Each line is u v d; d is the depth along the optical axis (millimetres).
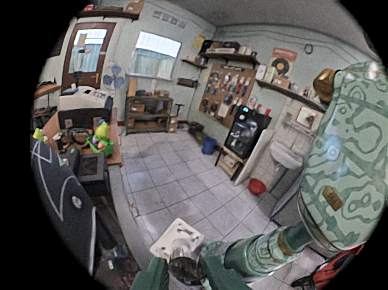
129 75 1654
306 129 1331
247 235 996
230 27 1959
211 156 2266
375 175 56
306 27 927
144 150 1727
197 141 2603
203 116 2779
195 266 52
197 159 2035
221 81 2293
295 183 1318
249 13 1285
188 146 2312
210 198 1376
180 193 1297
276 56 1472
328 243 90
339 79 183
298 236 220
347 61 661
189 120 3185
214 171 1892
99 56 1061
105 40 964
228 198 1458
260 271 243
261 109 1458
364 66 83
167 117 2516
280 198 1604
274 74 1433
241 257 320
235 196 1523
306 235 198
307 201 190
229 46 1792
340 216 97
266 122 1579
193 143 2483
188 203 1208
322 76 247
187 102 2983
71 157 149
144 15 1130
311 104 1245
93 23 546
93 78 1189
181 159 1885
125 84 1729
